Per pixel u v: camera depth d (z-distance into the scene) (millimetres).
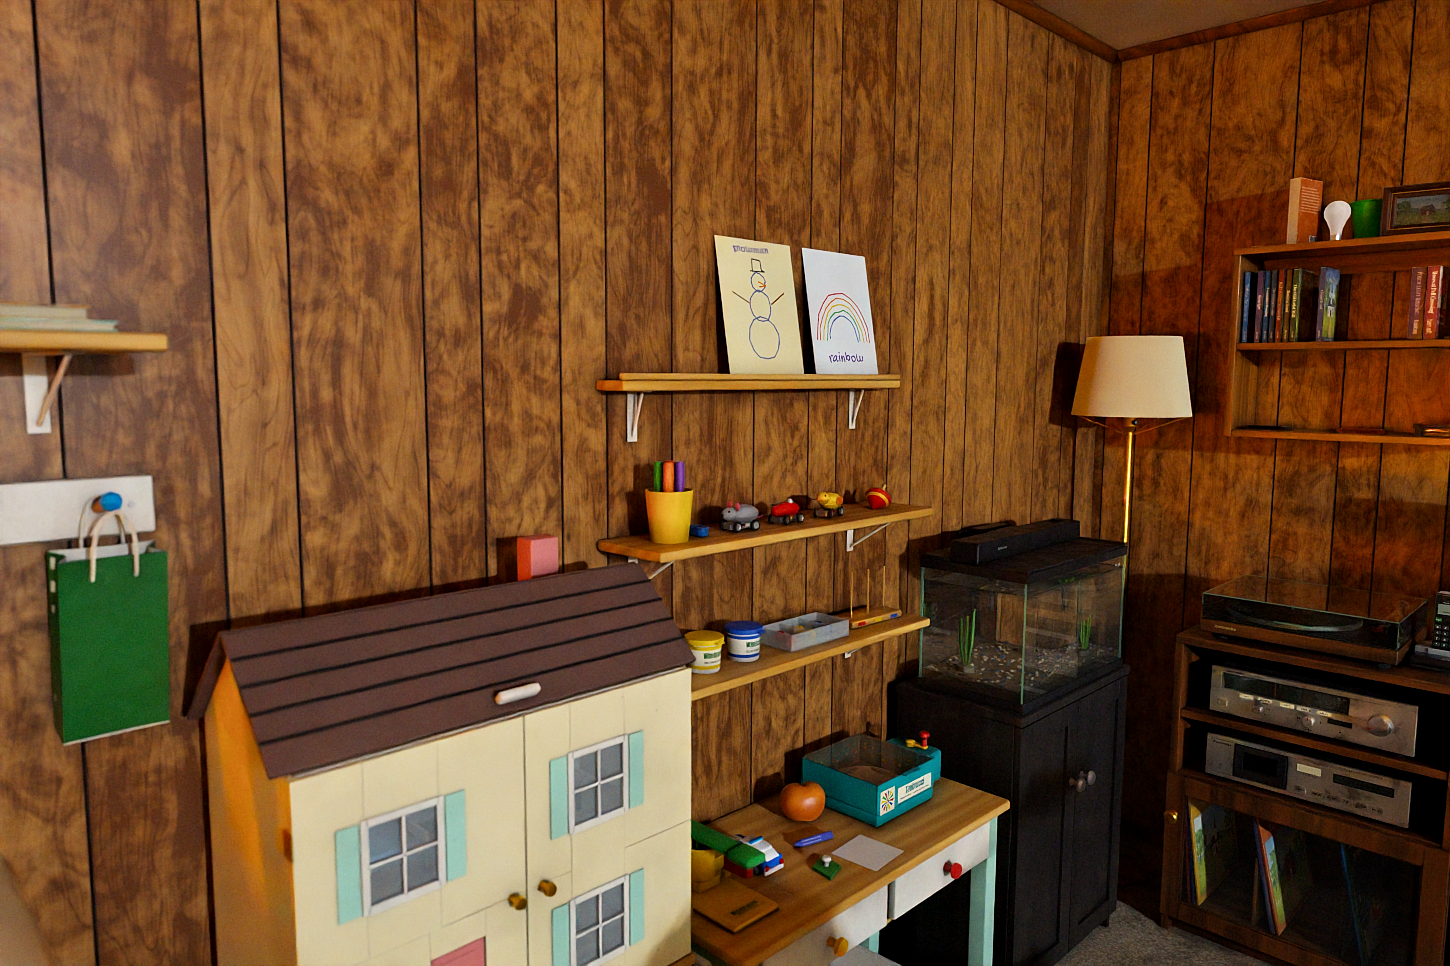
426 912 1145
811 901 1655
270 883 1084
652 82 1703
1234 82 2711
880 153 2177
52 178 1102
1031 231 2683
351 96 1334
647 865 1392
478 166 1480
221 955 1237
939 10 2295
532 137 1541
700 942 1553
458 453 1492
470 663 1231
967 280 2472
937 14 2290
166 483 1209
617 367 1697
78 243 1125
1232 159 2729
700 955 1595
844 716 2246
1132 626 3026
